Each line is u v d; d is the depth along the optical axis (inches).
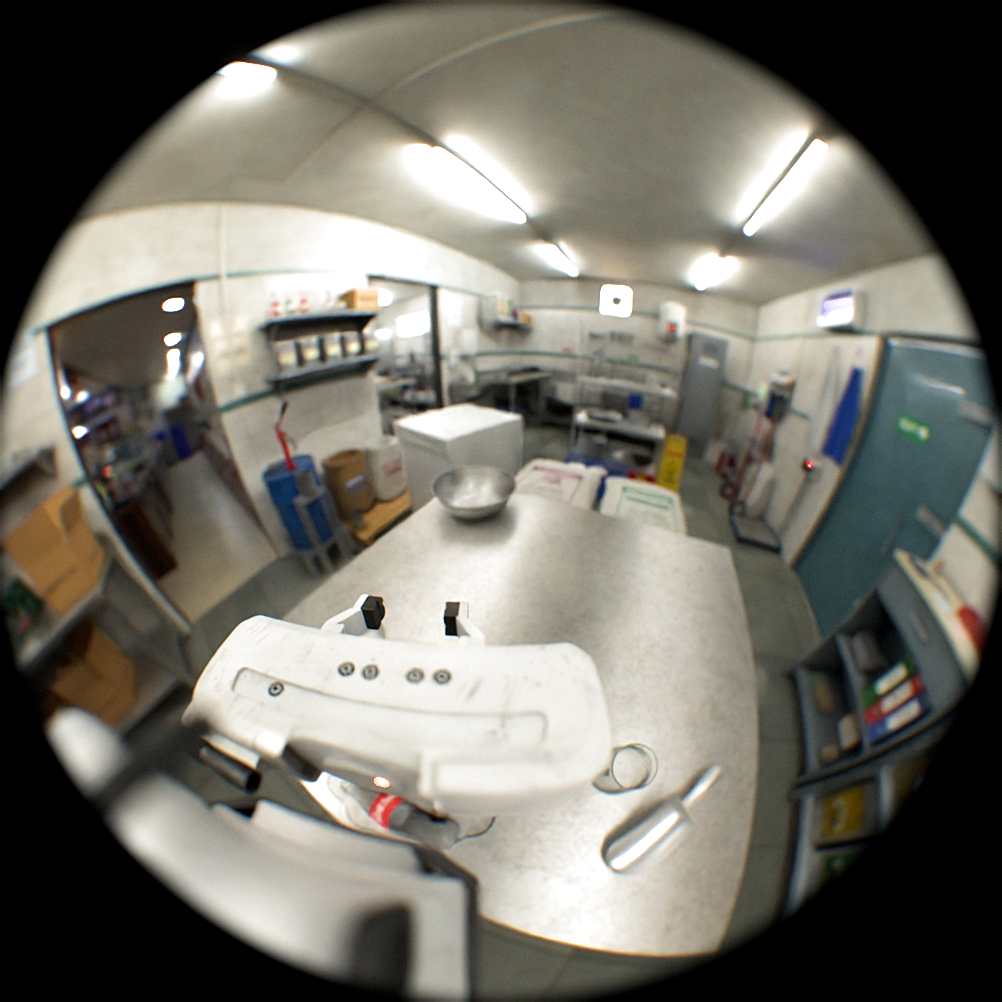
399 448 87.41
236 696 2.50
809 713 20.42
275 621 4.45
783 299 61.37
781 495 72.54
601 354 142.90
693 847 4.49
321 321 58.15
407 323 276.23
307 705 2.96
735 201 24.38
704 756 9.24
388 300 183.04
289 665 3.51
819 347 44.90
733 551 70.15
